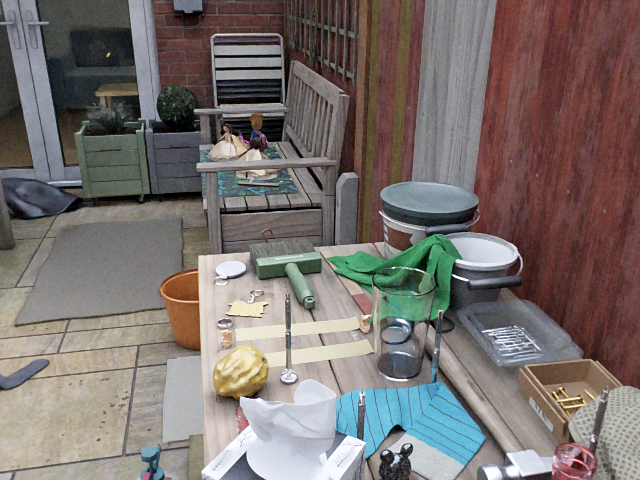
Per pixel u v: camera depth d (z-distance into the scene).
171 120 3.653
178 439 1.795
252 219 2.417
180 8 3.647
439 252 0.959
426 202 1.087
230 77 3.791
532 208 1.148
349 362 0.853
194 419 1.872
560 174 1.043
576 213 1.020
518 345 0.882
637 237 0.870
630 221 0.878
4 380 2.045
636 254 0.875
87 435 1.816
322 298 1.030
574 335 1.042
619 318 0.922
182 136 3.616
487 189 1.328
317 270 1.117
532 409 0.761
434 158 1.613
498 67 1.236
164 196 3.905
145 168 3.647
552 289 1.102
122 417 1.893
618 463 0.591
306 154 2.855
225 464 0.528
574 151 1.005
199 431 1.819
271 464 0.526
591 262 0.981
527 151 1.163
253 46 3.778
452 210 1.041
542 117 1.089
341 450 0.545
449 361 0.816
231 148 3.059
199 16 3.787
